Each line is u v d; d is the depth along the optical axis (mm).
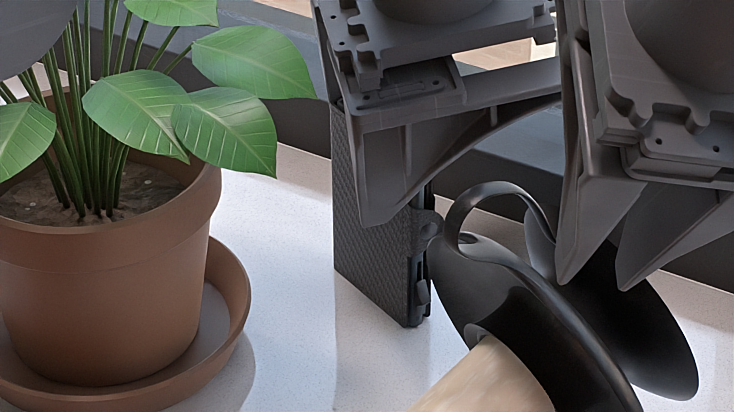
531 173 887
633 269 619
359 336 831
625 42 550
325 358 818
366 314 845
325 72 817
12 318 782
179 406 792
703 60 539
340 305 851
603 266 687
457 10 732
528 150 897
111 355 779
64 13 498
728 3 516
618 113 542
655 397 793
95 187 766
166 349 795
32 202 795
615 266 633
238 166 677
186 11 681
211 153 677
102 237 727
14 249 735
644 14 546
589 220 577
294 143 968
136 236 733
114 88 695
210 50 720
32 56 493
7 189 812
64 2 496
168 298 774
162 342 790
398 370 811
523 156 893
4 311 787
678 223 593
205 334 825
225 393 799
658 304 678
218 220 910
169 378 799
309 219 910
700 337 827
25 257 735
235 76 710
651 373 708
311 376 808
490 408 688
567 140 608
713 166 551
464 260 737
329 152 957
